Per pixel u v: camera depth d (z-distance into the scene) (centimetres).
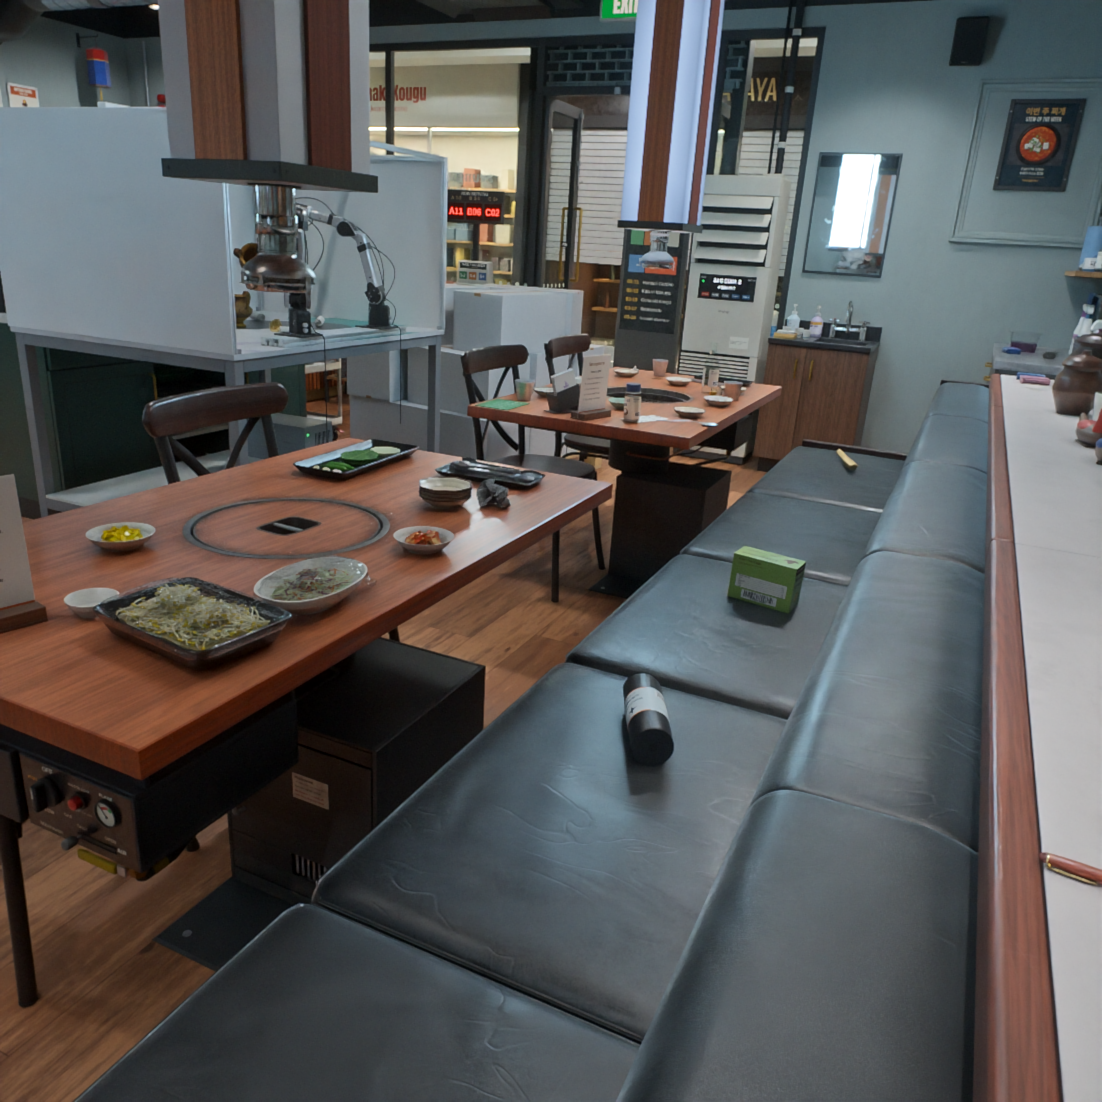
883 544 161.0
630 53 595.8
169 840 121.1
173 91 146.3
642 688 163.3
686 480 357.6
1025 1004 54.7
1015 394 327.4
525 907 118.8
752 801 88.1
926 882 72.6
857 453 417.3
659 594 229.8
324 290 435.6
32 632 126.5
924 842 77.5
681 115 316.5
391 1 629.4
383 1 632.0
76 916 174.9
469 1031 99.7
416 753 171.5
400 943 113.3
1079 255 497.9
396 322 424.3
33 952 165.8
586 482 224.4
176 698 111.4
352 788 163.2
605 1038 100.8
